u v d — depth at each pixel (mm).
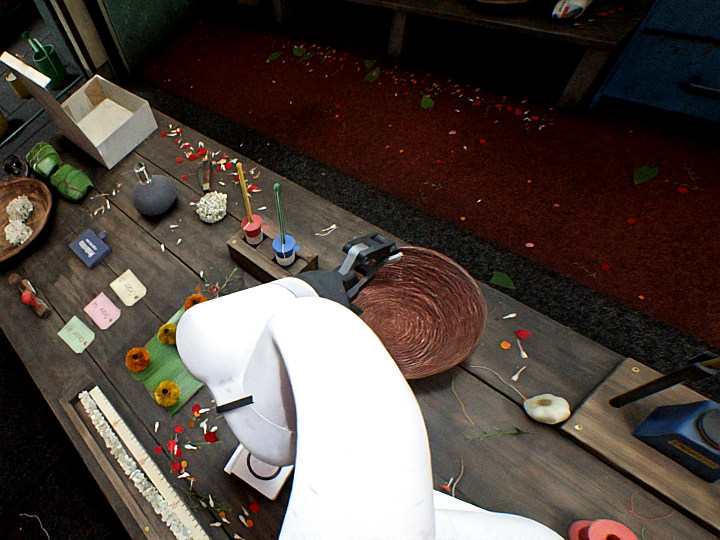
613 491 538
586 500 543
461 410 635
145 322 910
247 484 691
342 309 271
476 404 632
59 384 915
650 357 1150
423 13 1697
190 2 2663
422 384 670
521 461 583
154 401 818
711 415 469
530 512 556
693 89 1275
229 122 2177
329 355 230
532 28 1460
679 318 1169
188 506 705
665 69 1291
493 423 614
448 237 1498
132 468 741
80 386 842
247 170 1010
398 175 1688
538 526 323
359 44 2109
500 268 1390
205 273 915
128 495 725
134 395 839
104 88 1314
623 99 1435
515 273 1367
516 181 1508
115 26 2473
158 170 1121
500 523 326
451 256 1464
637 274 1251
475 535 320
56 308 1021
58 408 888
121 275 994
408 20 1802
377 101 1900
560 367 617
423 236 1532
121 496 728
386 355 244
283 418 280
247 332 326
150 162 1156
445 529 330
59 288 1048
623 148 1431
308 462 201
